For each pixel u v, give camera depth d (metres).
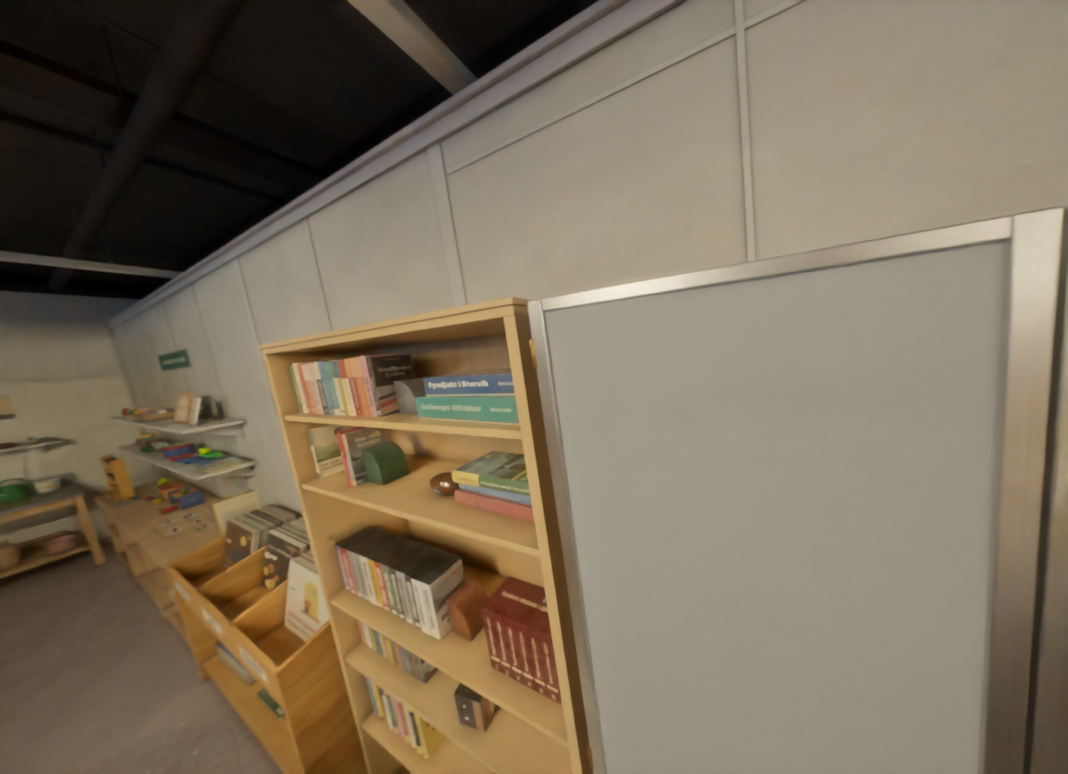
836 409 0.288
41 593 2.403
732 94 0.538
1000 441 0.240
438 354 0.970
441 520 0.641
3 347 2.693
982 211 0.433
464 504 0.696
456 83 0.834
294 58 1.249
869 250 0.255
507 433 0.506
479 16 1.152
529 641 0.638
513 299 0.445
